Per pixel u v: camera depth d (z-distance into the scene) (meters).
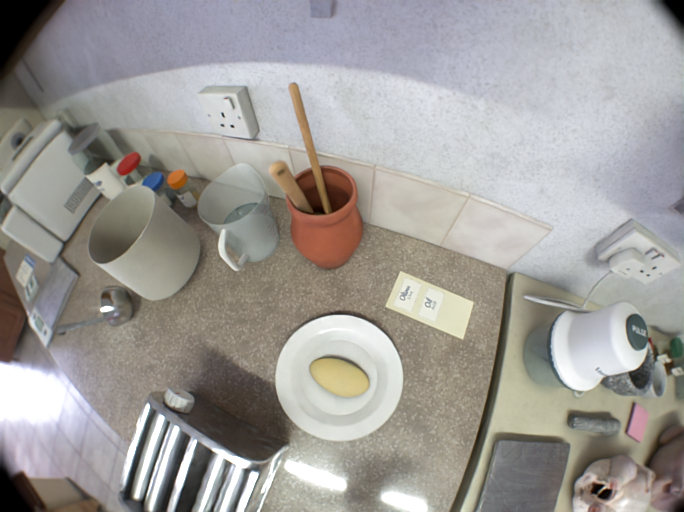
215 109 0.327
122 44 0.239
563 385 0.294
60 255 0.473
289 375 0.371
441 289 0.451
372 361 0.393
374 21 0.190
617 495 0.183
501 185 0.318
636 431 0.290
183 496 0.207
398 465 0.325
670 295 0.295
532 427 0.339
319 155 0.386
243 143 0.411
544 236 0.350
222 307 0.431
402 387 0.362
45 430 0.821
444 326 0.422
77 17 0.159
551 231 0.345
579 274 0.395
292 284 0.453
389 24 0.189
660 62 0.083
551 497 0.260
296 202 0.300
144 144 0.502
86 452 0.850
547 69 0.165
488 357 0.398
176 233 0.376
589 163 0.223
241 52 0.255
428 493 0.302
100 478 0.793
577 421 0.313
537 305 0.438
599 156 0.208
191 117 0.391
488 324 0.424
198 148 0.461
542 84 0.181
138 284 0.344
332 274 0.463
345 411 0.359
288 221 0.512
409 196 0.400
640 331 0.202
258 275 0.460
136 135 0.474
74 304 0.414
